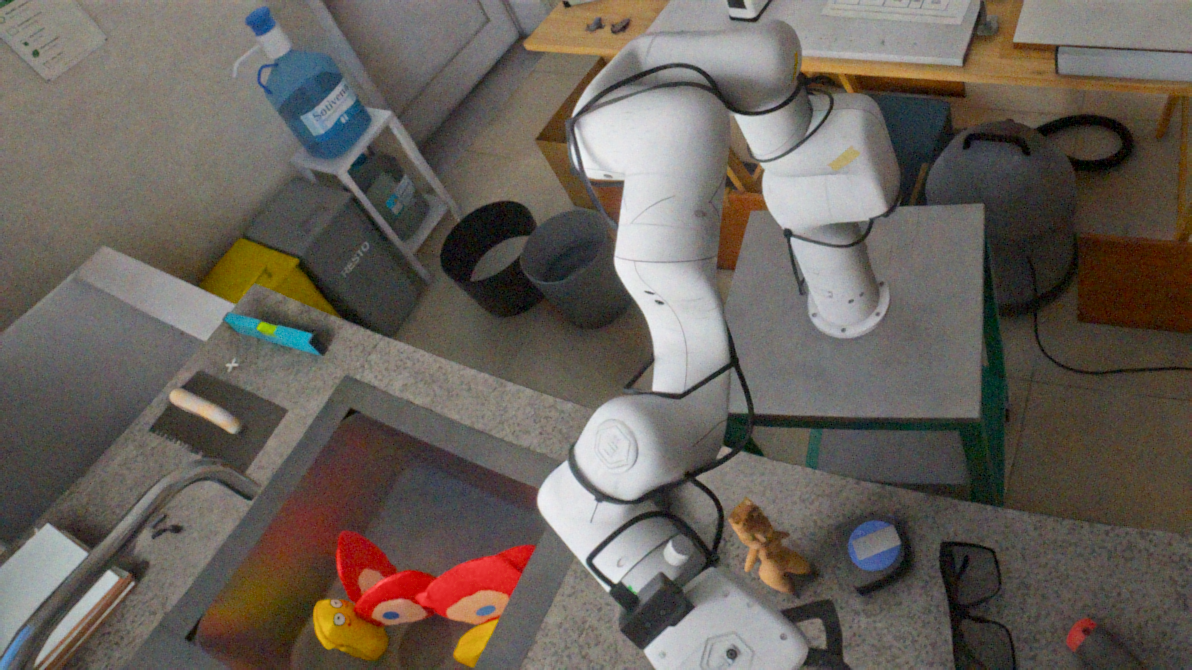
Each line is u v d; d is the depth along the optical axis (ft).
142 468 2.992
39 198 4.793
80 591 1.692
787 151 3.010
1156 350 6.015
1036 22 5.070
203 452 3.030
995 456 4.874
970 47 5.091
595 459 1.850
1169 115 7.529
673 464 1.897
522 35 10.886
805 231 3.402
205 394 3.288
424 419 3.107
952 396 3.505
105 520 2.810
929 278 4.033
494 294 6.861
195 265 5.928
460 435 3.034
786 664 1.687
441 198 7.808
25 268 4.717
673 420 1.950
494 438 3.014
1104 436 5.544
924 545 2.523
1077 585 2.336
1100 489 5.235
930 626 2.301
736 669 1.674
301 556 2.859
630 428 1.846
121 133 5.335
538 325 7.027
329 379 3.316
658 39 2.596
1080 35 4.907
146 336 4.672
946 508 2.617
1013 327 6.400
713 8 5.785
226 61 6.231
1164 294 5.907
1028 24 5.066
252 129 6.504
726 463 2.855
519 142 9.139
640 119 2.190
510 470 2.893
